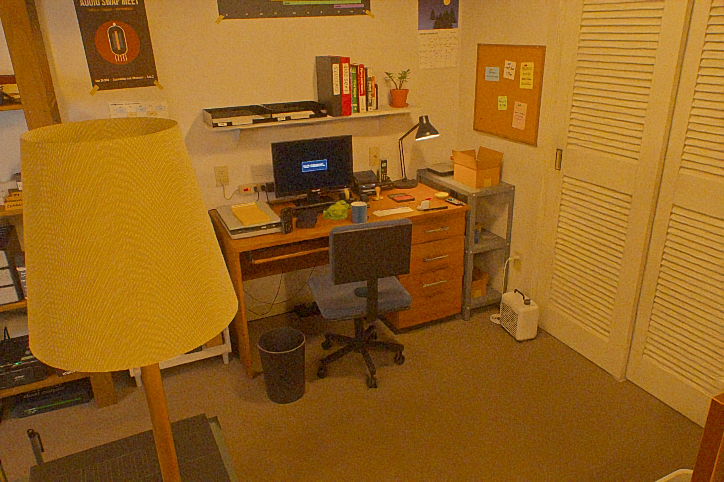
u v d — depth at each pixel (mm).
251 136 3023
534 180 2982
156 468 1132
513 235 3245
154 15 2636
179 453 1171
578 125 2690
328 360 2793
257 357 3011
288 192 2982
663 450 2295
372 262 2453
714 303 2264
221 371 2897
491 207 3390
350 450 2338
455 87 3461
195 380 2829
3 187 2516
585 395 2641
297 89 3044
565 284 2967
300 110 3090
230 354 3045
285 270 3305
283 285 3412
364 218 2770
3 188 2517
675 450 2293
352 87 2969
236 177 3063
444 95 3447
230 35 2807
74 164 507
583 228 2780
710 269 2260
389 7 3110
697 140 2210
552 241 2993
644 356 2627
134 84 2695
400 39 3201
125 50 2630
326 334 3034
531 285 3164
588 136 2655
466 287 3239
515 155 3103
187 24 2708
